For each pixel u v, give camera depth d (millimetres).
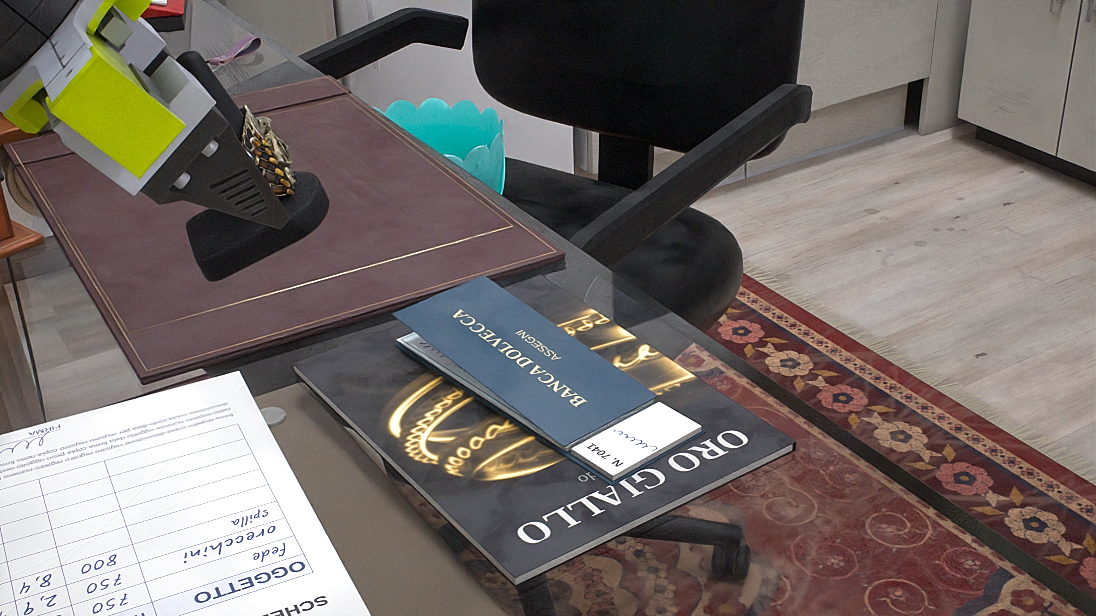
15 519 806
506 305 955
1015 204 2874
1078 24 2789
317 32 2310
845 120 3134
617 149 1822
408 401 892
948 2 3070
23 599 744
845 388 2266
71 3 439
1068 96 2855
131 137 396
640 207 1293
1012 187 2949
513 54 1813
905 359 2346
